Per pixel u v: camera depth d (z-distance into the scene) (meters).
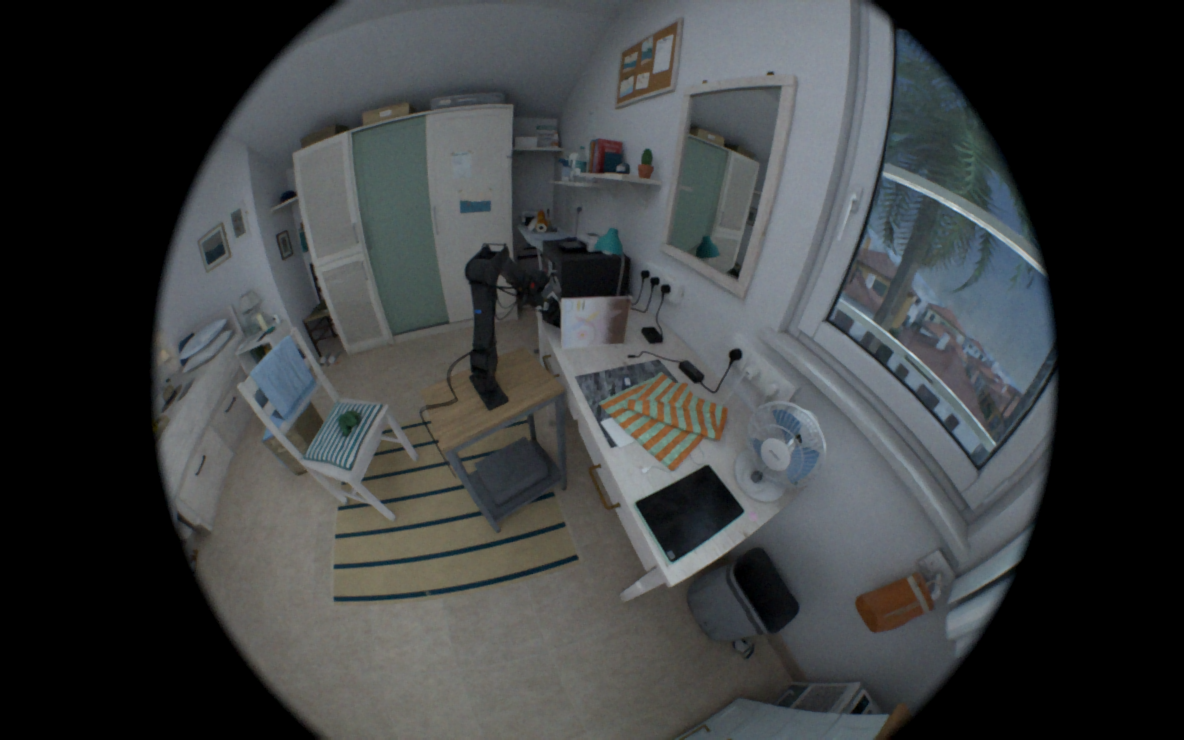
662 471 0.660
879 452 0.412
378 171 1.255
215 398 0.682
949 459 0.269
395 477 1.225
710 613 0.778
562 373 0.932
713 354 0.991
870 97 0.215
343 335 1.801
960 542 0.175
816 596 0.583
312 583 0.616
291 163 0.901
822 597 0.559
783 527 0.751
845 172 0.395
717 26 0.400
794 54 0.288
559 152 2.020
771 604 0.705
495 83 1.253
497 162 1.639
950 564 0.190
